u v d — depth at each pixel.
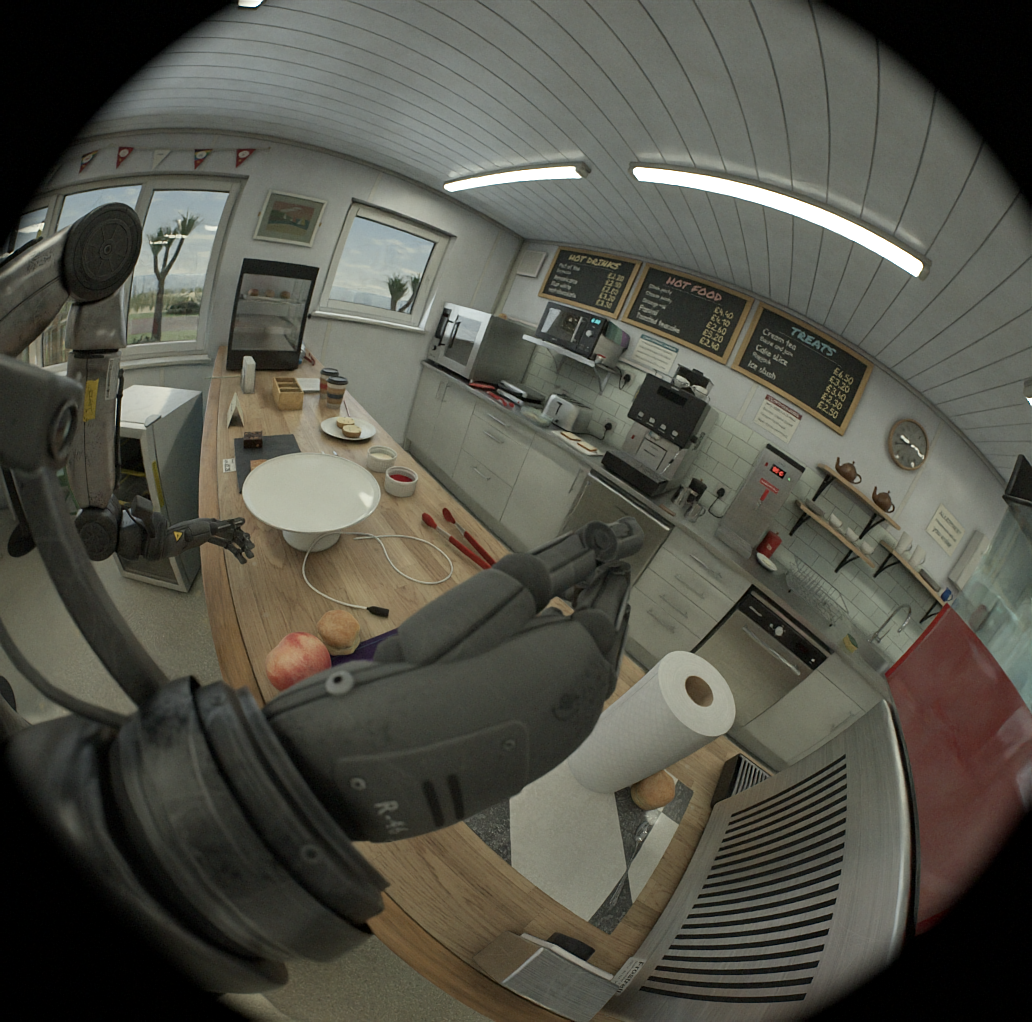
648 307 1.946
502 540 2.449
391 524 0.726
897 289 0.516
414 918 0.146
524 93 0.527
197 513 1.080
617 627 0.087
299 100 0.416
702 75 0.236
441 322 2.430
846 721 0.964
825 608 1.360
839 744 0.210
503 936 0.144
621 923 0.174
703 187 0.729
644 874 0.246
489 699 0.057
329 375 1.135
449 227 1.962
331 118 0.636
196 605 0.979
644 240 1.583
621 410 2.238
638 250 1.790
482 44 0.277
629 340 2.076
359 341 2.122
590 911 0.192
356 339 2.094
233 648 0.329
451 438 2.560
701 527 1.577
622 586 0.108
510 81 0.465
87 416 0.111
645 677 0.350
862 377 1.162
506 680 0.060
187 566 0.990
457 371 2.379
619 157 0.813
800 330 1.354
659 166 0.756
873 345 0.985
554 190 1.323
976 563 0.648
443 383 2.526
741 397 1.705
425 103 0.614
